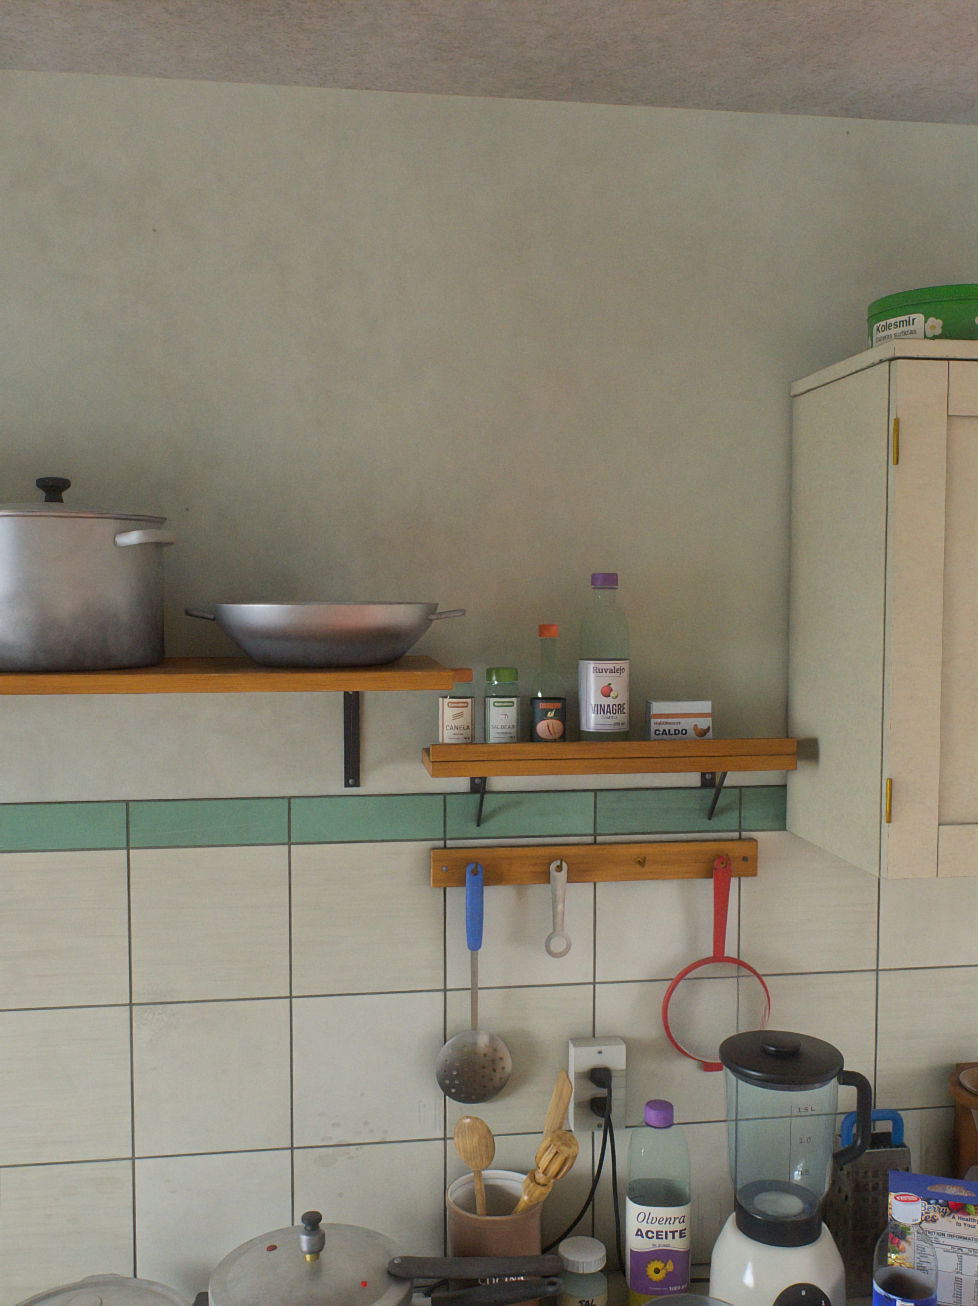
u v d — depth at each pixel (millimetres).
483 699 1602
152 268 1512
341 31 1373
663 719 1569
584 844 1613
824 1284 1436
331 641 1305
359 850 1581
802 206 1624
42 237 1492
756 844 1640
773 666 1655
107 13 1330
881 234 1642
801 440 1598
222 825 1554
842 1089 1696
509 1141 1632
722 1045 1504
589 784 1629
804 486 1589
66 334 1502
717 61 1451
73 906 1534
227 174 1518
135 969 1550
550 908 1622
